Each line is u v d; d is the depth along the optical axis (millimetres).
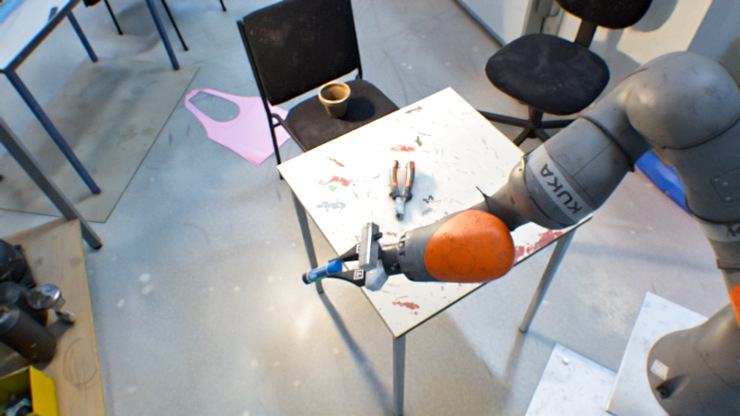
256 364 1855
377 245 943
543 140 2332
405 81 2782
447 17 3133
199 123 2628
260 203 2302
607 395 1742
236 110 2680
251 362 1860
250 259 2125
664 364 1094
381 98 1993
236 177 2400
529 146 2466
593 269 2051
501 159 1453
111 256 2154
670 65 705
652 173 2291
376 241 945
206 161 2467
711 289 1983
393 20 3130
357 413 1742
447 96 1620
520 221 939
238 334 1927
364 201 1376
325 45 1967
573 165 773
